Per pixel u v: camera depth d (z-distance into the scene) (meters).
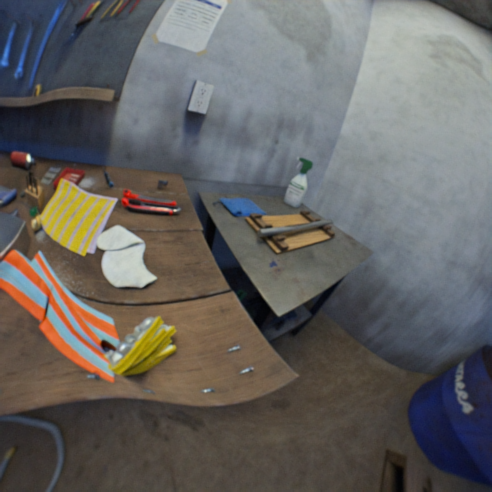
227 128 0.733
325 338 0.879
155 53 0.436
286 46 0.718
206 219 0.843
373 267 0.927
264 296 0.347
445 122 0.657
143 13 0.298
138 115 0.496
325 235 0.718
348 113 1.178
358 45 0.996
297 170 1.102
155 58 0.446
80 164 0.374
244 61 0.646
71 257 0.125
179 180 0.605
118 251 0.214
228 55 0.598
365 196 1.043
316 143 1.113
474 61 0.308
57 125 0.249
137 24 0.313
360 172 1.085
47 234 0.085
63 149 0.312
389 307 0.773
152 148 0.574
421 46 0.688
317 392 0.410
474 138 0.502
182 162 0.670
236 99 0.702
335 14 0.774
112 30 0.251
